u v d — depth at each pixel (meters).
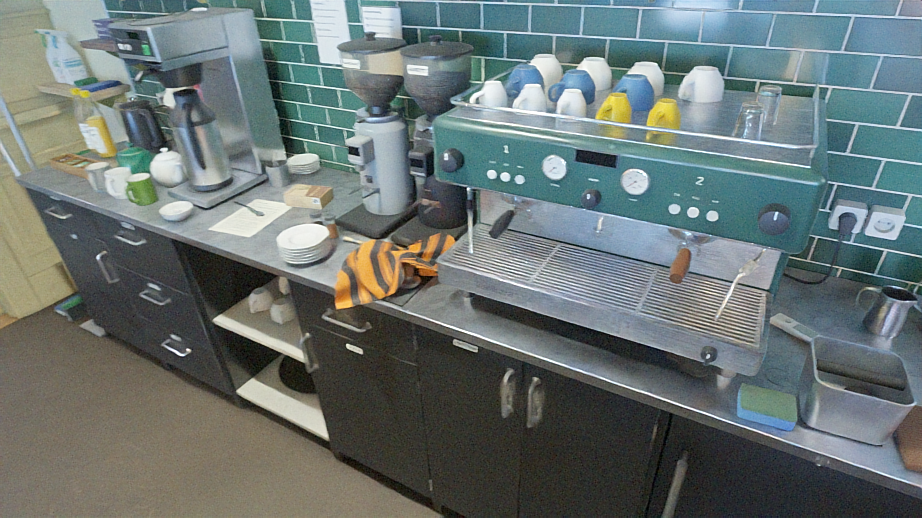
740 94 1.199
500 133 1.064
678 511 1.282
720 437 1.113
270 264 1.535
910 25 1.082
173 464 2.030
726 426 1.009
